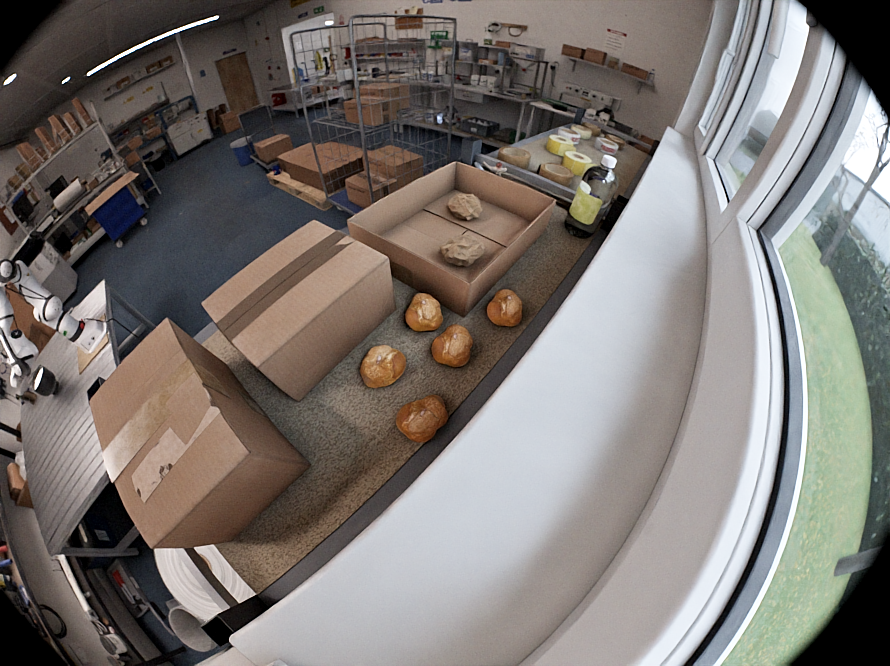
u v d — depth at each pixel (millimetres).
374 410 420
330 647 97
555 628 105
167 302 1908
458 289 456
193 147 4151
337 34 3098
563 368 212
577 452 176
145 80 2841
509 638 104
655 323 236
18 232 1193
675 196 400
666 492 116
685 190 428
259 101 5772
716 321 175
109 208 2043
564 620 108
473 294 469
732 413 104
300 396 415
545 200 591
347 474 366
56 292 1740
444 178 669
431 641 105
